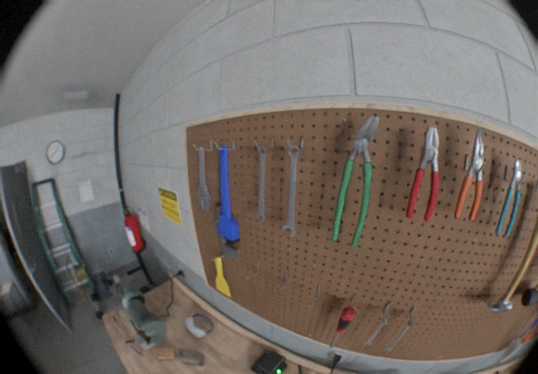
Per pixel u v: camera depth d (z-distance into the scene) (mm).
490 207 168
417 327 283
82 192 1442
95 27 250
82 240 1426
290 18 317
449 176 222
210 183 562
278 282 504
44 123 675
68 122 1051
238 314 754
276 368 538
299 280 458
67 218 1213
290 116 370
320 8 270
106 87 996
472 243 202
